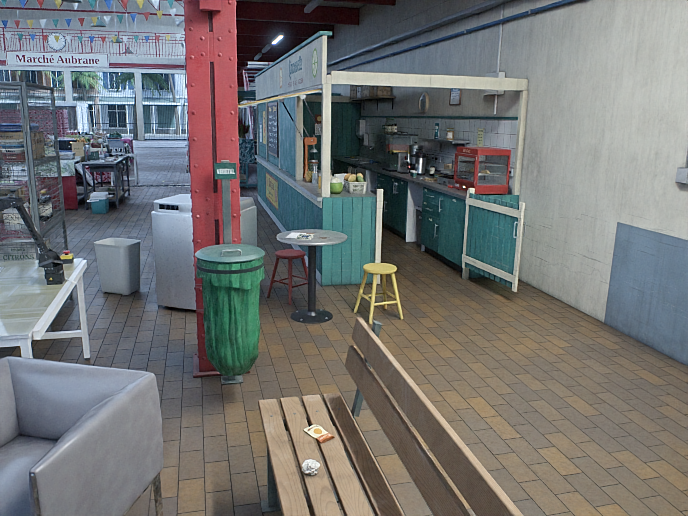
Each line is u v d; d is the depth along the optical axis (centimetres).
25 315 281.7
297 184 691.6
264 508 256.1
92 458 185.6
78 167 1375.5
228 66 347.7
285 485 201.2
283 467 211.7
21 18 3514.9
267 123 1013.7
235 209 369.0
